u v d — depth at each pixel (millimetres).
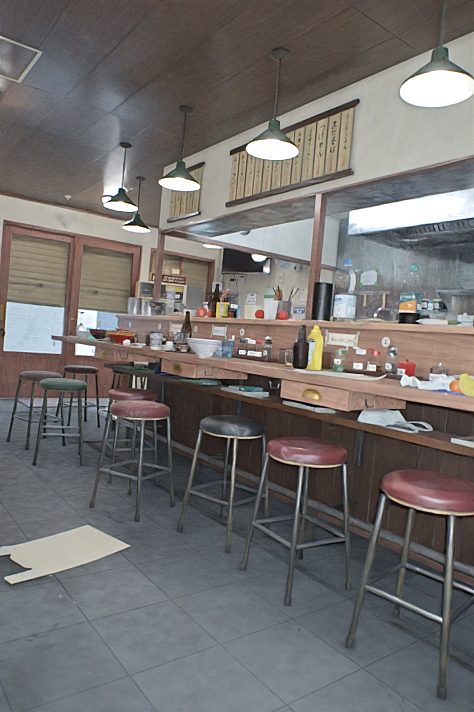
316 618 1743
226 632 1615
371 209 4295
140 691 1311
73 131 3764
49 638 1500
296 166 3046
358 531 2571
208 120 3379
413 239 4885
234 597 1841
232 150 3572
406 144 2453
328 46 2415
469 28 2178
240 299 7111
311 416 2484
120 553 2123
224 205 3662
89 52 2646
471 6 2037
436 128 2326
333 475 2727
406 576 2131
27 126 3734
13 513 2454
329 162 2832
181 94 3039
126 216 6487
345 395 1849
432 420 2278
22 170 4851
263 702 1309
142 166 4449
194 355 2747
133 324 4245
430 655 1576
